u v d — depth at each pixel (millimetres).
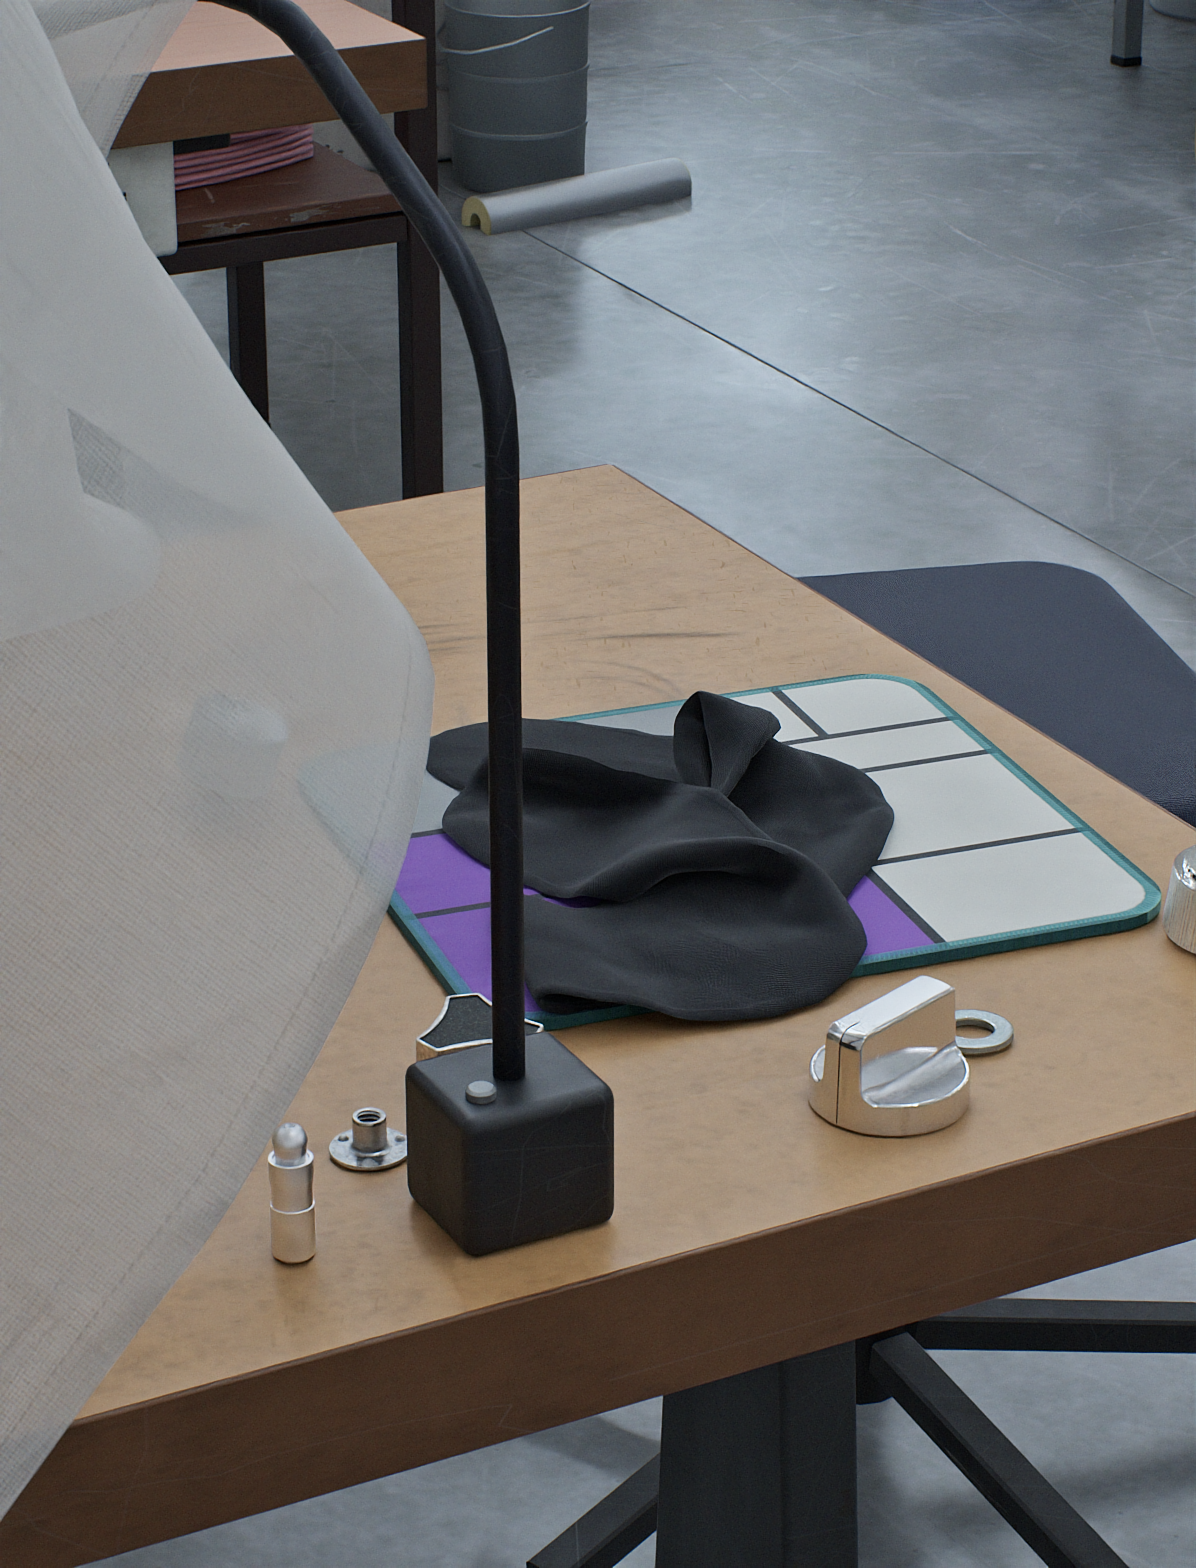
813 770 1254
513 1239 1014
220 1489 970
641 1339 1017
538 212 4679
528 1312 997
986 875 1213
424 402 3587
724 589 1451
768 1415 1322
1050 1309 2304
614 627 1416
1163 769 2027
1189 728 2076
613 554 1484
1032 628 2208
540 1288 1000
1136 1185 1081
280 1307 992
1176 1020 1134
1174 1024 1132
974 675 2145
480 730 1313
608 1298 1007
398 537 1502
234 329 3943
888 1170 1055
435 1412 994
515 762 982
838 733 1315
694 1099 1091
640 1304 1013
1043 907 1192
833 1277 1041
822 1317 1044
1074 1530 2124
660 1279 1013
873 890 1204
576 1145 1013
